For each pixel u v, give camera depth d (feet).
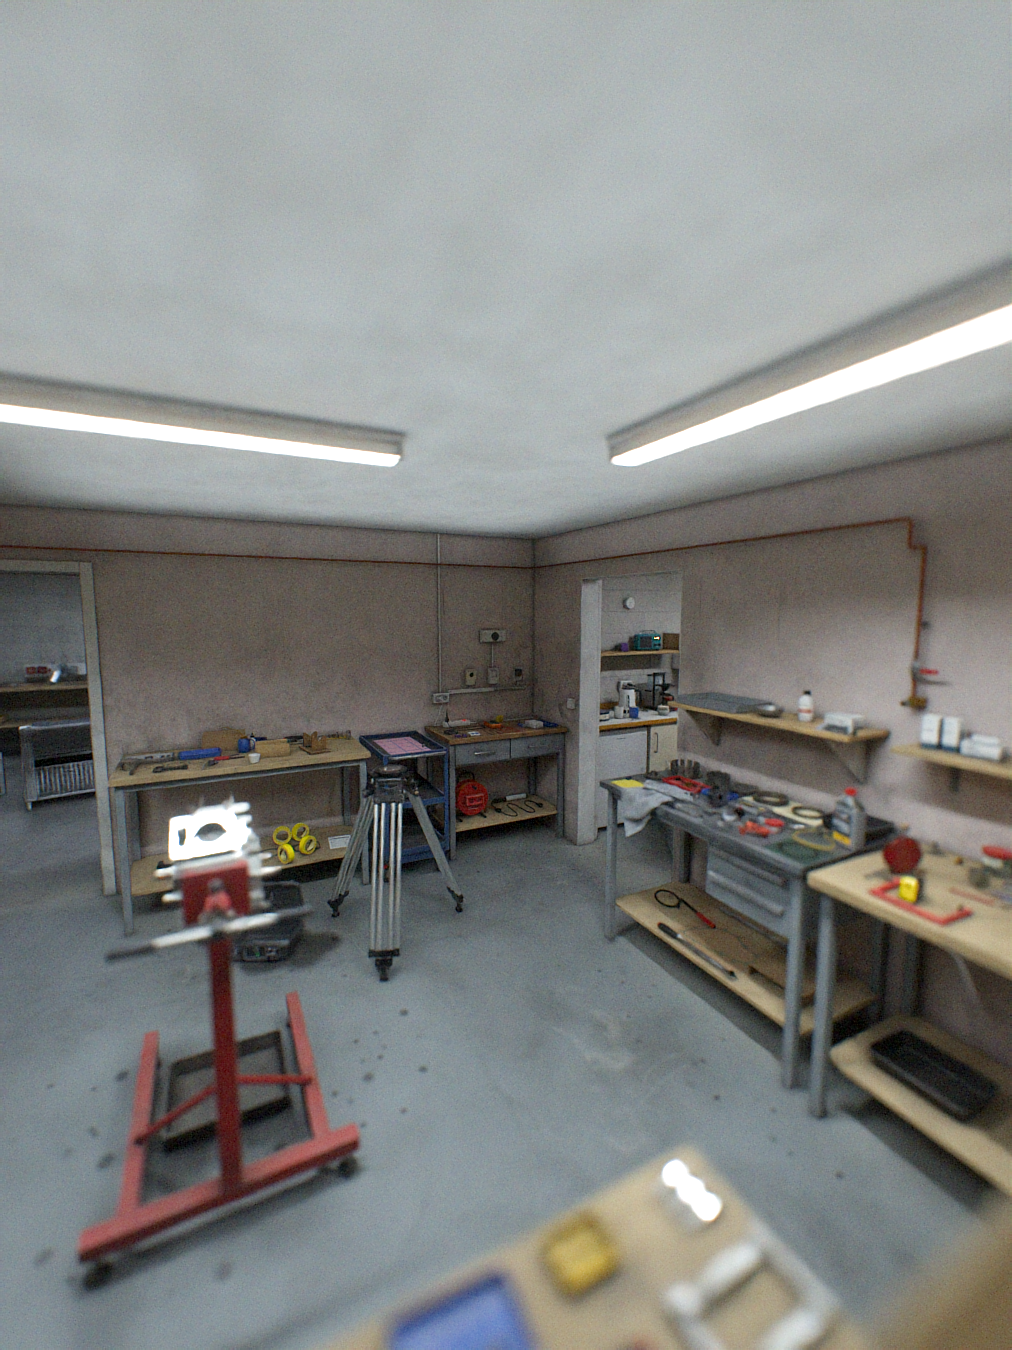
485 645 15.566
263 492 9.671
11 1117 6.800
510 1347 2.337
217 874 5.620
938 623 7.202
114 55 2.062
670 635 18.094
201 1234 5.529
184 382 5.015
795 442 6.754
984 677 6.800
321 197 2.768
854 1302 4.995
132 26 1.959
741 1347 2.347
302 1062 7.107
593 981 9.321
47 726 16.441
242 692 12.929
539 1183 6.028
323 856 12.330
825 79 2.149
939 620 7.191
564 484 9.014
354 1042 7.993
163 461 7.673
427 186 2.695
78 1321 4.850
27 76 2.143
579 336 4.161
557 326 4.016
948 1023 7.316
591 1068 7.546
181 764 11.221
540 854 14.186
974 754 6.602
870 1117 6.823
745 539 9.510
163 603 12.074
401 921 11.111
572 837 14.925
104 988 9.123
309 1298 5.016
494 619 15.614
